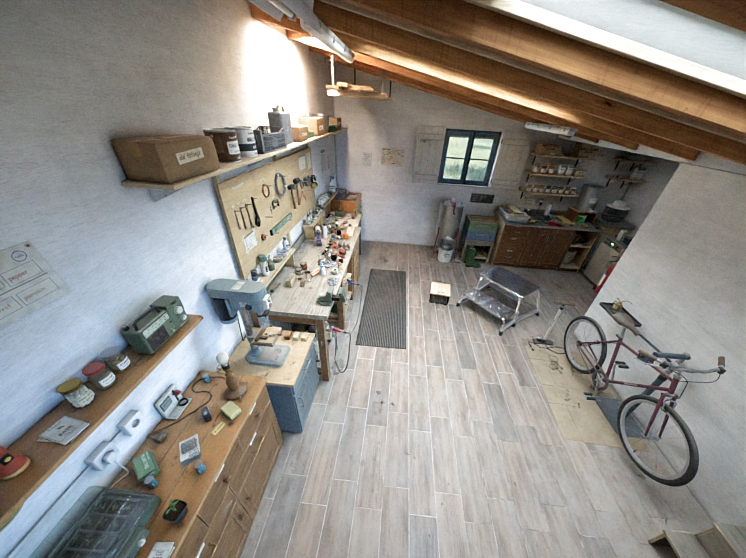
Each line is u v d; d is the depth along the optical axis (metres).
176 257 1.510
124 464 1.311
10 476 0.817
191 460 1.342
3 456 0.795
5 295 0.856
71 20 0.963
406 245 5.616
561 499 2.030
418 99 4.249
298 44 2.867
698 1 0.421
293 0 0.852
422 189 5.015
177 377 1.595
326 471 2.102
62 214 0.984
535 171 4.437
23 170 0.874
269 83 2.345
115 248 1.179
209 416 1.498
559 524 1.906
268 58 2.294
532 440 2.385
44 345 0.966
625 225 4.503
